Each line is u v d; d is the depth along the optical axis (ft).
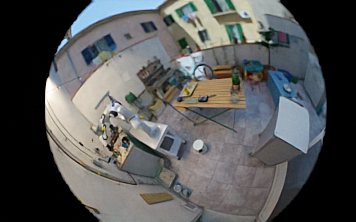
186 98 4.347
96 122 4.034
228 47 5.872
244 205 1.129
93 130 3.227
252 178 2.024
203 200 2.254
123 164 2.536
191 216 1.157
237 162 3.025
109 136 4.987
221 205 1.699
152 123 4.391
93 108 3.814
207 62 8.295
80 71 4.568
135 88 7.127
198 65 7.966
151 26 14.219
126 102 6.477
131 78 6.625
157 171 4.012
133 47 5.993
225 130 4.570
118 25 7.342
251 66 4.957
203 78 9.983
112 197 0.608
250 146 3.188
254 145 3.089
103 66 4.055
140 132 4.331
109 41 7.585
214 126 5.111
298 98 2.110
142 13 10.170
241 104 2.619
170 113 8.033
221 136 4.442
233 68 6.969
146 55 7.494
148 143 3.476
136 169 3.071
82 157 0.814
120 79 5.719
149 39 7.234
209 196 2.334
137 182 2.279
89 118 3.464
